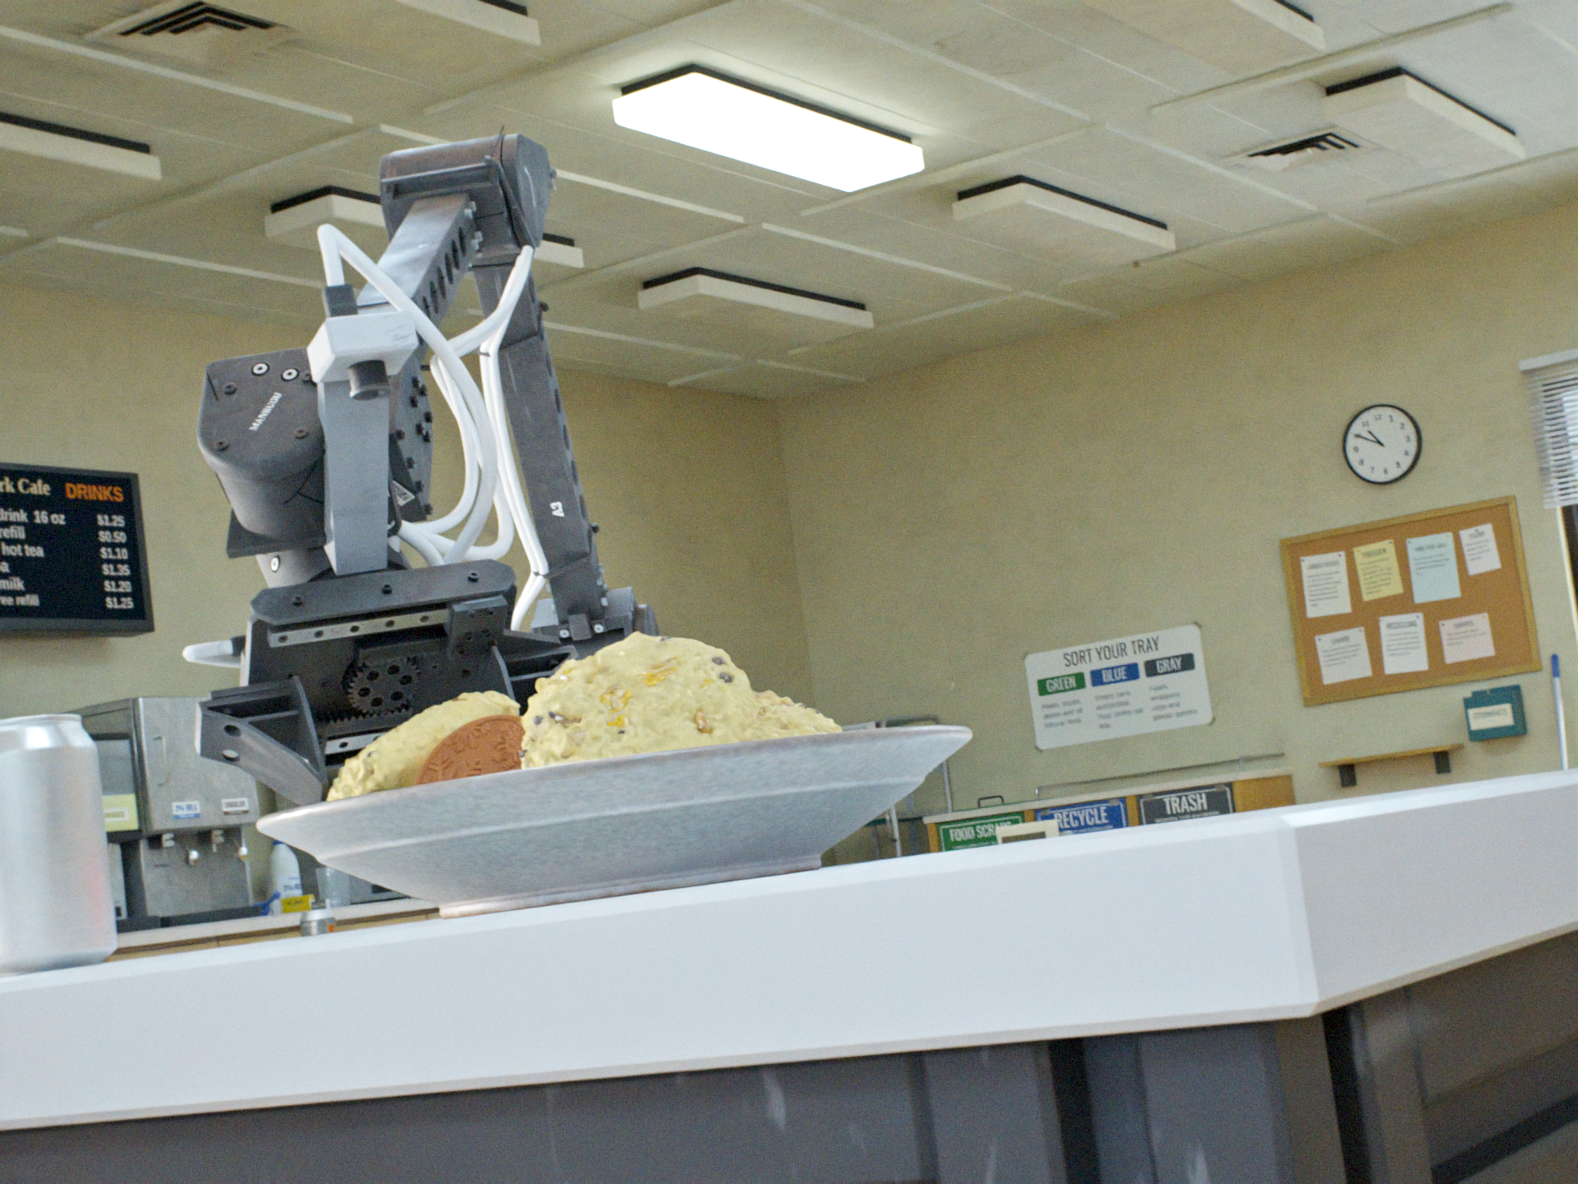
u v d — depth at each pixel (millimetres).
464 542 1123
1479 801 350
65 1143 411
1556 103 8672
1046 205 8759
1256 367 10945
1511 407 10367
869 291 10144
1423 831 330
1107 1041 326
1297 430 10845
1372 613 10650
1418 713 10555
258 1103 376
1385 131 8334
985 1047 324
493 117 7281
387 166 1546
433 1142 371
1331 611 10743
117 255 8110
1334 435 10759
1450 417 10499
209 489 8972
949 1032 315
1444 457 10510
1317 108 8337
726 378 11522
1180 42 7087
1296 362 10851
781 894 328
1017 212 8760
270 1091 374
